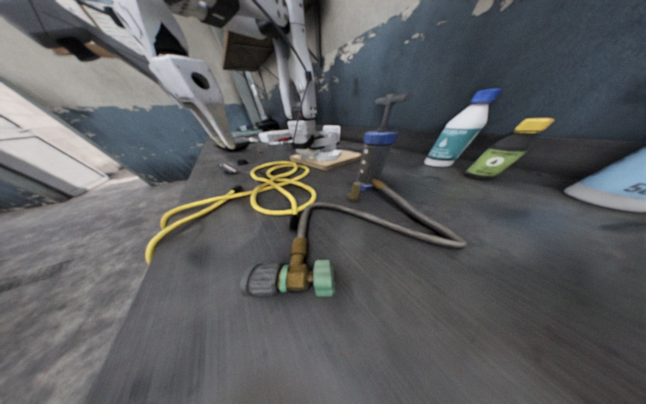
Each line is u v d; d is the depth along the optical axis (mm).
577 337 76
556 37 198
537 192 200
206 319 91
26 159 1782
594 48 184
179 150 2095
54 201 1877
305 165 358
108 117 1604
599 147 204
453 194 207
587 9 177
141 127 1768
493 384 65
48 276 968
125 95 1553
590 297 92
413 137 401
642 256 113
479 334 79
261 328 86
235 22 154
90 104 1494
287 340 81
